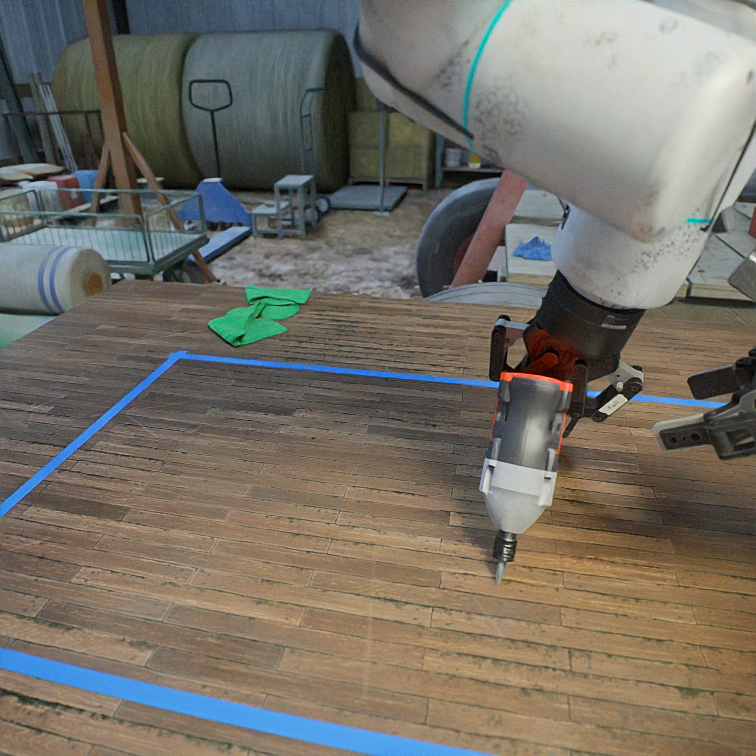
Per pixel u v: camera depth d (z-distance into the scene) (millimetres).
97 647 409
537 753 346
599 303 413
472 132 306
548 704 374
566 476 590
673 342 886
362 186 6522
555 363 483
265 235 4849
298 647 412
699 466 605
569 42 253
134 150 3262
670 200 252
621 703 374
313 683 387
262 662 401
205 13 7149
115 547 497
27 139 5805
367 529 521
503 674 394
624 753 344
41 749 343
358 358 830
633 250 362
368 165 6552
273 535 513
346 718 366
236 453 623
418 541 508
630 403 721
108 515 533
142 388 748
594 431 664
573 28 253
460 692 382
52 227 3477
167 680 387
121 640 414
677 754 343
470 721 364
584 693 380
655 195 248
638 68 238
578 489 572
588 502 554
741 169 322
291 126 5750
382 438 650
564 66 254
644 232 270
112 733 353
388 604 447
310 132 5117
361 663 401
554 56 256
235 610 441
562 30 255
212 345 866
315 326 932
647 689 382
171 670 394
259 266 4080
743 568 477
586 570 478
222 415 691
